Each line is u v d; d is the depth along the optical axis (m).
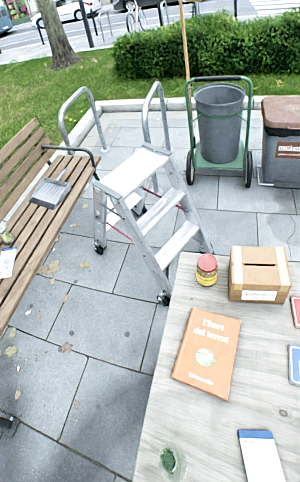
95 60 5.813
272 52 3.381
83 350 1.401
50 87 4.872
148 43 3.895
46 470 1.002
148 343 1.375
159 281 1.483
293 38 3.163
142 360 1.308
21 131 1.987
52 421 1.137
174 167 1.502
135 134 3.195
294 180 1.980
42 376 1.312
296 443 0.505
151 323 1.467
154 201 2.271
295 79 3.325
